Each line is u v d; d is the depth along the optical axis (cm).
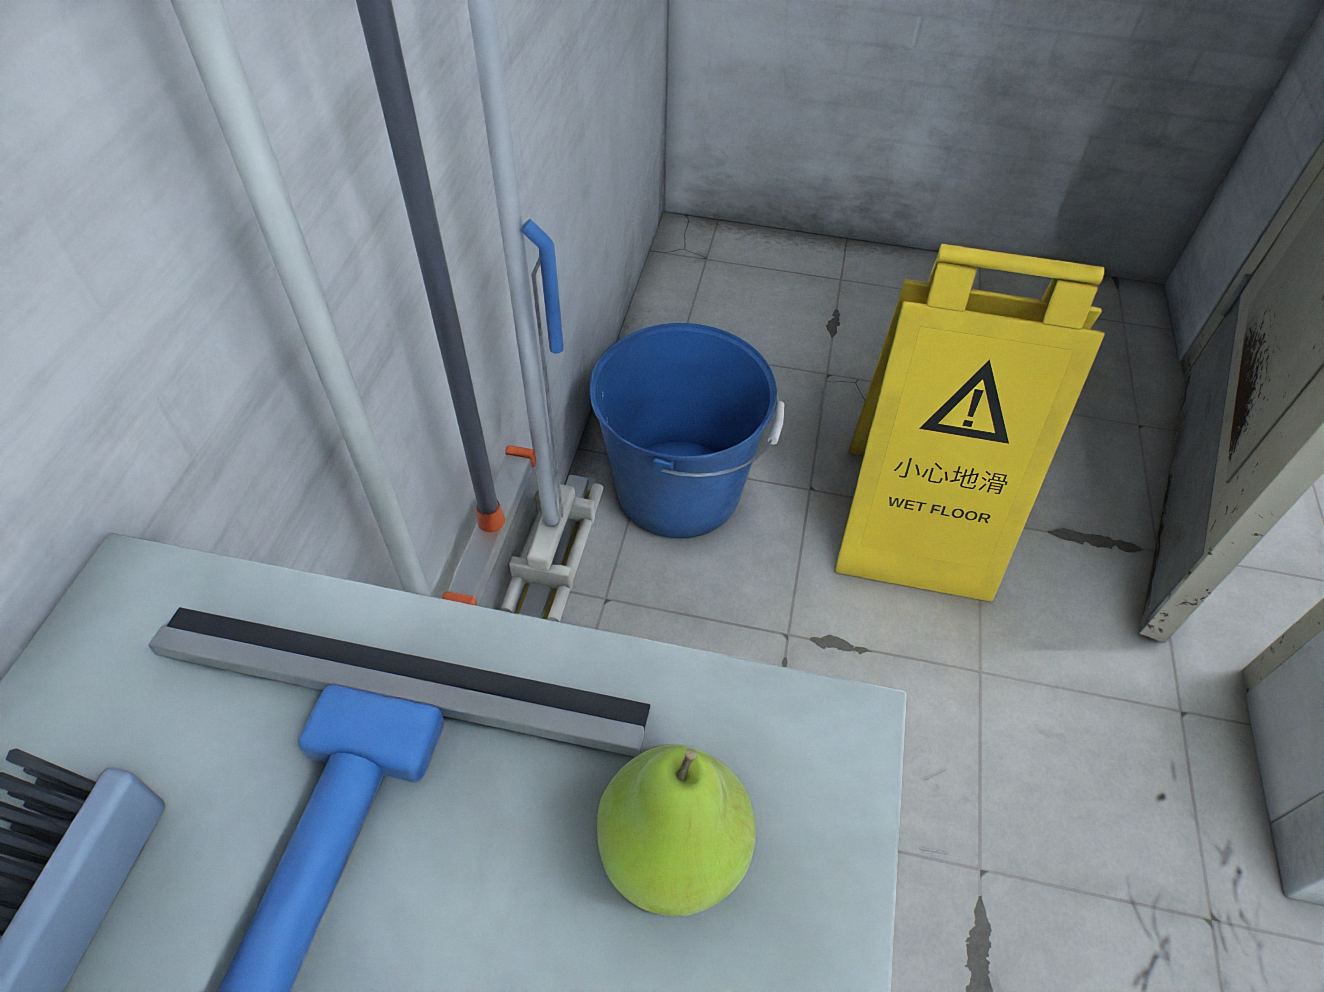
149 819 40.4
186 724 44.2
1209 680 141.0
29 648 46.5
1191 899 121.0
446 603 48.7
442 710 43.5
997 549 141.7
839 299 194.9
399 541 79.6
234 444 61.9
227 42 45.8
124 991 37.1
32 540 46.3
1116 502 162.3
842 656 142.1
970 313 119.1
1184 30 160.8
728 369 153.1
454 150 89.2
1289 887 120.6
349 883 39.9
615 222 164.8
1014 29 166.4
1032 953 116.5
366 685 43.9
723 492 145.8
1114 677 141.0
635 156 171.6
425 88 80.7
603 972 37.9
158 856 40.4
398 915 39.1
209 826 41.2
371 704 42.8
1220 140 174.0
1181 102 170.2
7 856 40.2
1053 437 127.8
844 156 192.6
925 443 132.5
